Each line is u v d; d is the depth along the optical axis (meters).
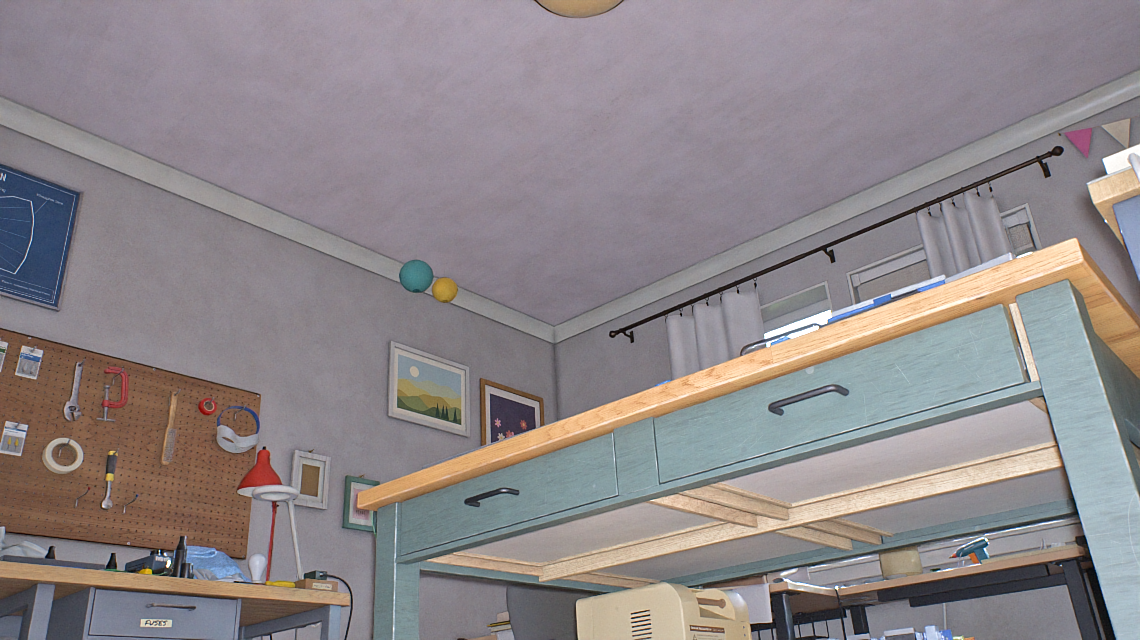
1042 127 3.608
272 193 3.758
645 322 4.624
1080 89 3.468
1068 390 1.005
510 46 3.067
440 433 4.257
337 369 3.922
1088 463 0.972
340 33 2.965
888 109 3.506
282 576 3.414
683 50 3.137
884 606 3.503
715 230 4.252
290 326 3.809
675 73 3.242
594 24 2.999
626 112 3.424
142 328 3.311
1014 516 1.727
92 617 2.352
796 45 3.150
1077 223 3.429
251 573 3.025
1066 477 1.528
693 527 1.692
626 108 3.402
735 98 3.389
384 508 1.757
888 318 1.139
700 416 1.324
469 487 1.612
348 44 3.012
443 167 3.668
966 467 1.405
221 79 3.125
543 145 3.577
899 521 1.765
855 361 1.185
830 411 1.189
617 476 1.396
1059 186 3.512
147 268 3.402
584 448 1.457
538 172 3.740
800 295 4.171
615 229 4.187
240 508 3.345
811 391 1.174
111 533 2.973
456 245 4.229
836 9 3.006
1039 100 3.514
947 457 1.368
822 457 1.326
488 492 1.523
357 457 3.852
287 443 3.616
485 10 2.913
